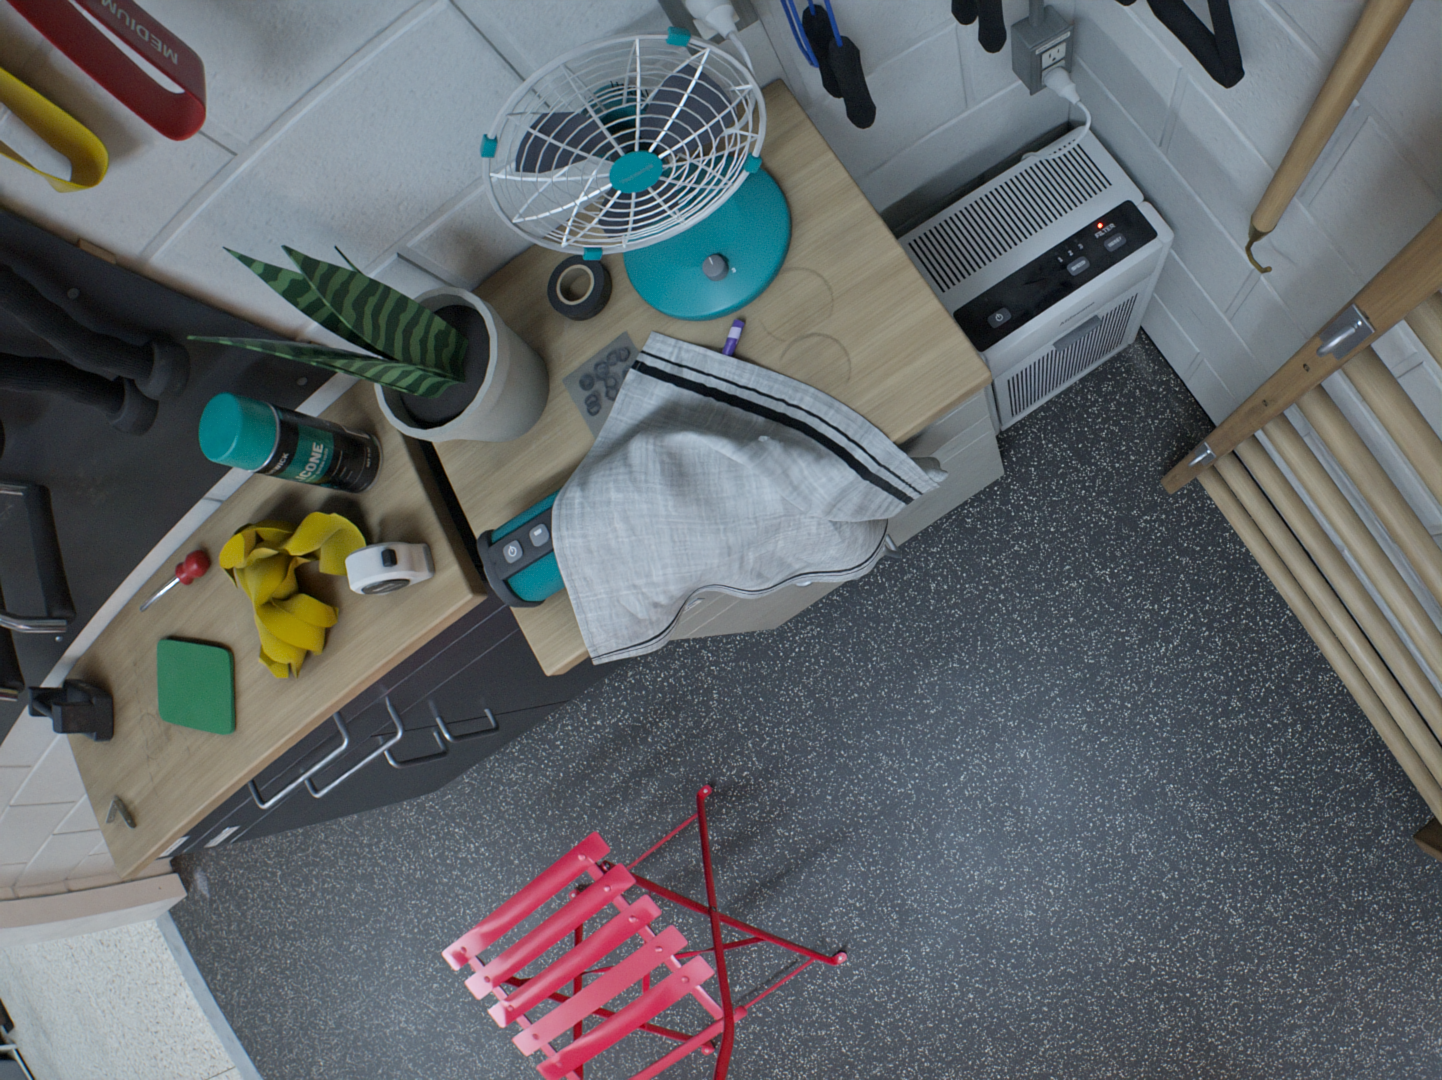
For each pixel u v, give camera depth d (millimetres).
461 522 813
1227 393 1503
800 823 1543
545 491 774
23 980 1313
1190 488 1662
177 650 731
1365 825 1517
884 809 1547
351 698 757
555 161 580
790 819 1544
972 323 1195
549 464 780
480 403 668
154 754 714
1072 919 1496
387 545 709
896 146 1134
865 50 916
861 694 1594
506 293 817
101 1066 1283
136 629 746
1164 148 1137
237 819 857
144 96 345
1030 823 1537
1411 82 636
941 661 1604
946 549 1648
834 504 795
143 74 349
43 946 1374
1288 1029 1432
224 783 710
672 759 1570
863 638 1616
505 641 986
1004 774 1558
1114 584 1628
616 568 720
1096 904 1501
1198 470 1348
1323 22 685
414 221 693
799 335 800
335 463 712
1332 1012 1436
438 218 717
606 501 692
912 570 1641
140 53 311
